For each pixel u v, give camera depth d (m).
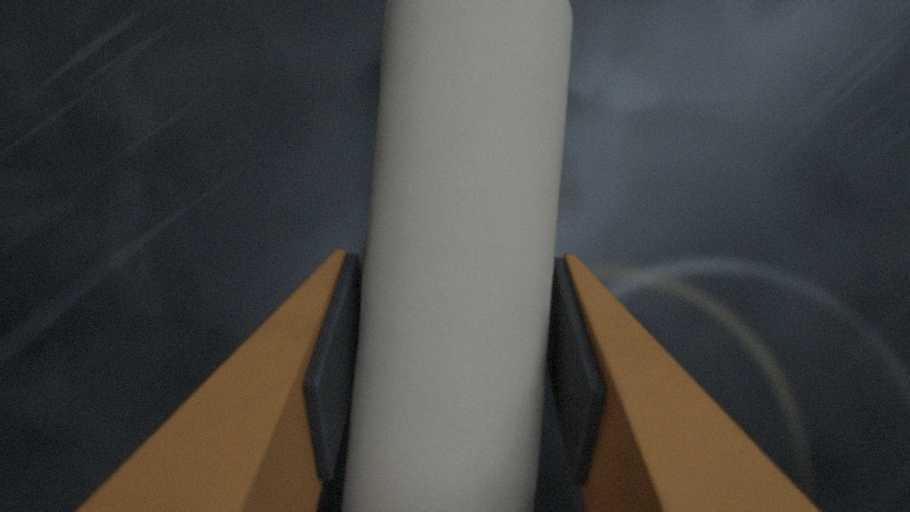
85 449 0.107
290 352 0.069
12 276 0.108
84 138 0.110
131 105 0.111
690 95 0.113
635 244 0.111
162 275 0.109
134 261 0.109
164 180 0.110
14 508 0.106
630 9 0.114
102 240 0.109
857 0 0.115
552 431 0.109
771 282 0.111
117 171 0.110
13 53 0.111
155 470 0.052
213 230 0.110
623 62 0.114
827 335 0.111
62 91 0.111
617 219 0.112
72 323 0.108
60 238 0.109
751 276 0.111
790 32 0.115
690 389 0.064
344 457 0.108
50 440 0.107
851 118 0.114
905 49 0.115
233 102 0.111
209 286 0.109
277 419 0.059
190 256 0.109
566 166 0.112
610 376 0.066
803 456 0.109
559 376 0.087
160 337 0.108
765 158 0.113
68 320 0.108
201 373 0.108
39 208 0.109
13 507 0.106
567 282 0.088
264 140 0.111
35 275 0.108
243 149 0.111
